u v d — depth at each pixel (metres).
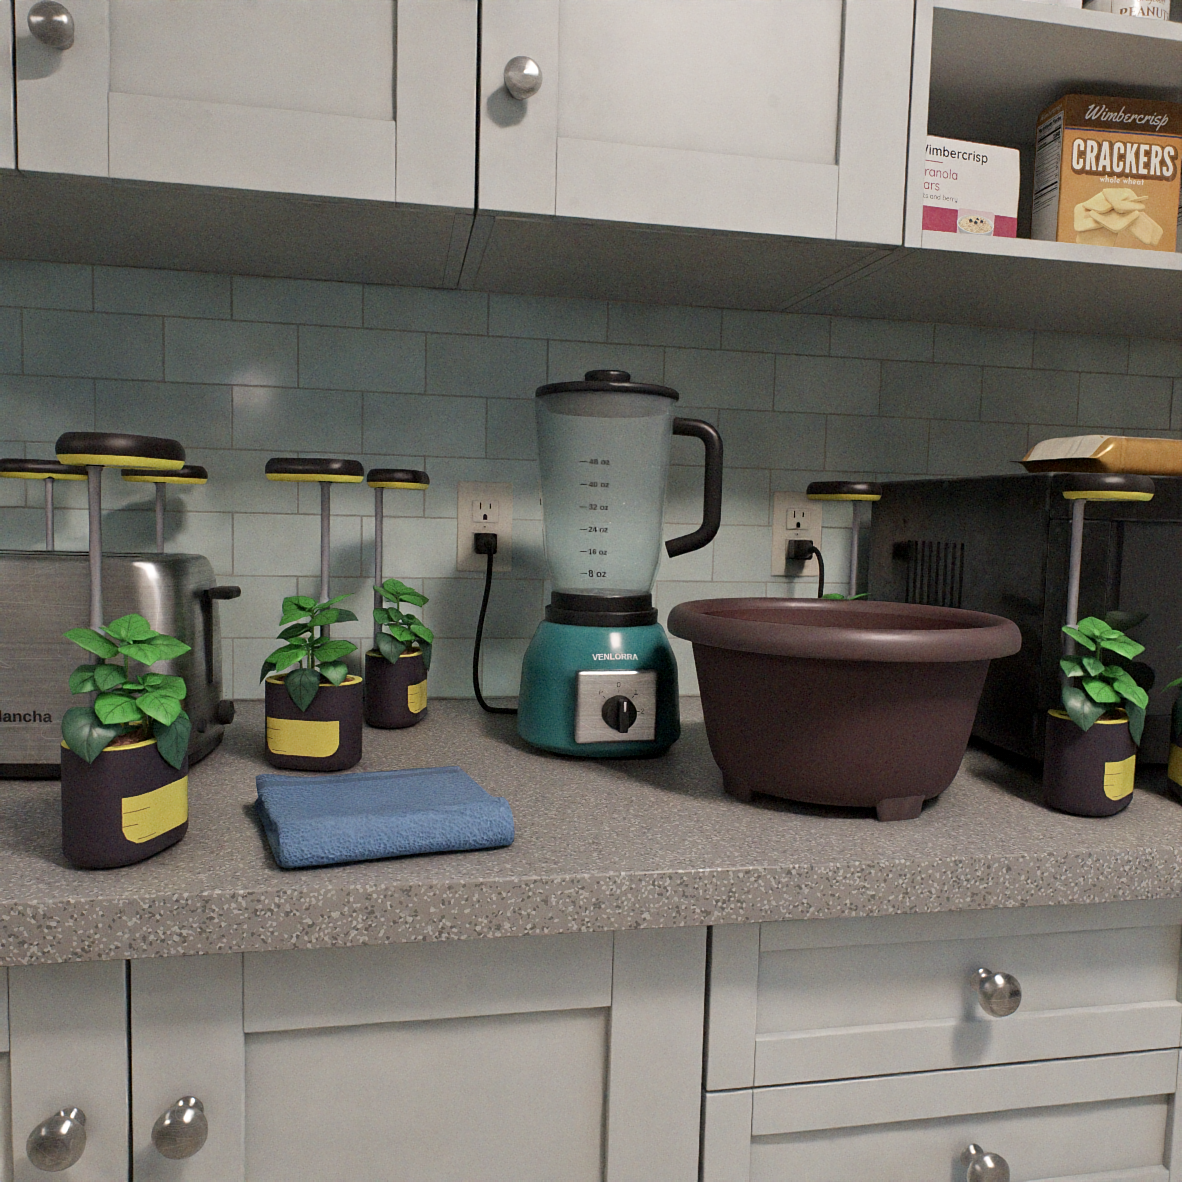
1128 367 1.386
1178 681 0.849
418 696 1.071
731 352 1.272
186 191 0.847
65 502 1.134
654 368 1.255
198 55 0.829
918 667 0.738
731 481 1.287
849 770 0.758
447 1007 0.675
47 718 0.819
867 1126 0.755
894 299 1.184
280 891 0.607
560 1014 0.699
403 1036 0.678
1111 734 0.788
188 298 1.141
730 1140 0.725
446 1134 0.690
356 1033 0.672
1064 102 1.101
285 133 0.840
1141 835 0.757
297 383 1.172
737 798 0.828
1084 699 0.795
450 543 1.223
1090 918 0.769
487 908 0.633
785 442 1.297
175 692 0.679
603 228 0.922
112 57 0.817
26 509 1.127
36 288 1.110
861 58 0.933
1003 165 1.092
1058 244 0.988
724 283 1.125
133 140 0.818
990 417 1.351
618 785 0.860
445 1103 0.688
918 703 0.747
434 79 0.860
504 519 1.230
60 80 0.804
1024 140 1.280
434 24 0.856
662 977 0.703
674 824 0.755
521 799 0.810
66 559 0.820
